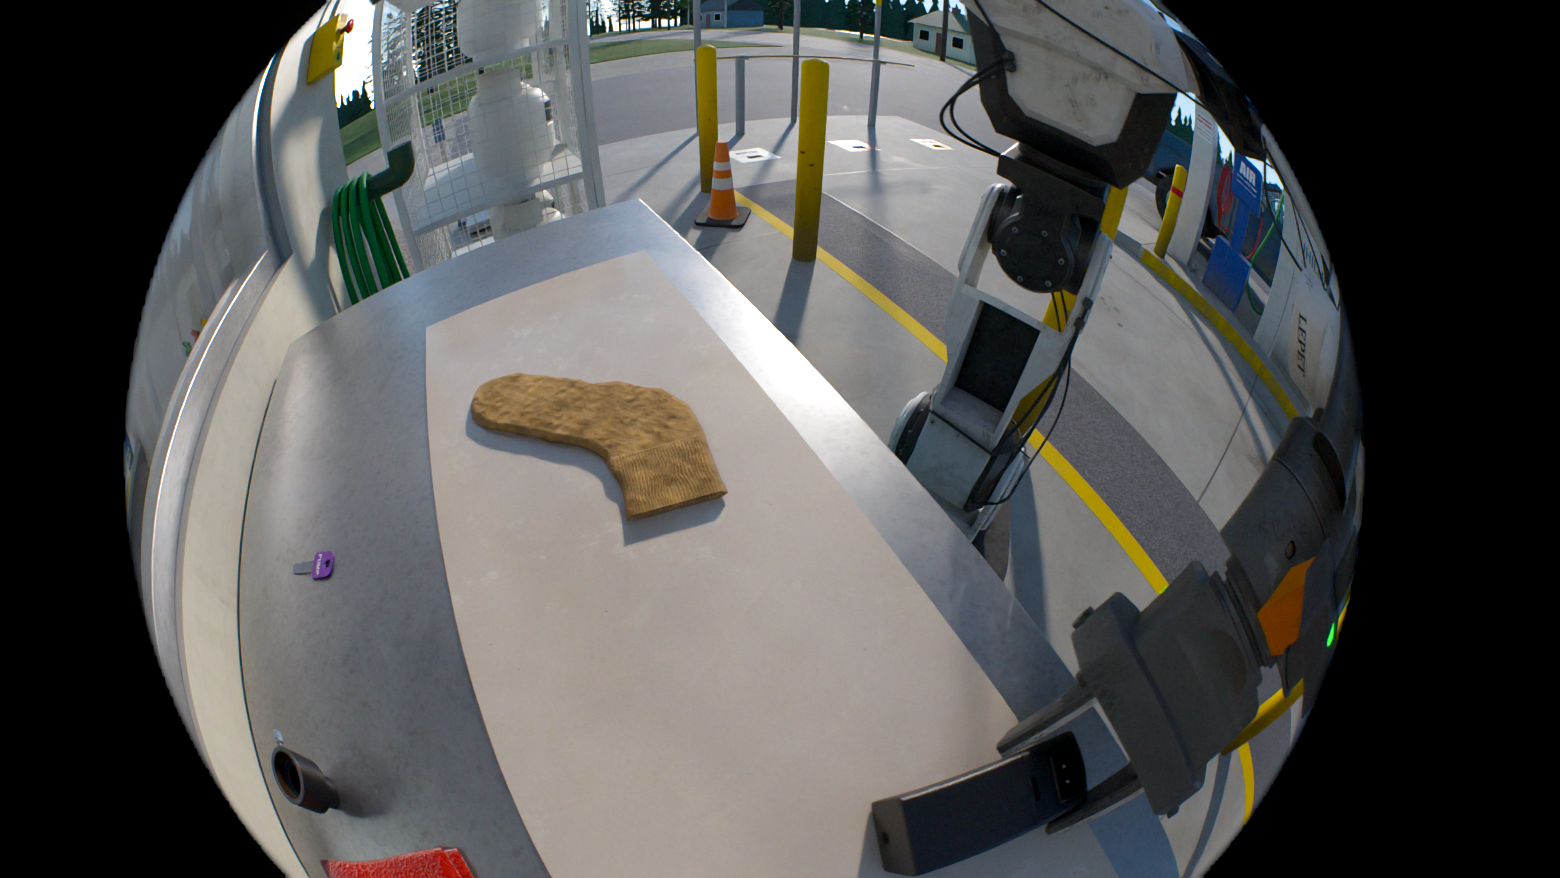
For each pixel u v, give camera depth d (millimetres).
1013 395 572
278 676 207
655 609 265
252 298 404
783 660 248
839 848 183
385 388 388
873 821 191
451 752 206
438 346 419
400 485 318
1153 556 1269
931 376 1782
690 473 315
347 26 340
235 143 217
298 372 419
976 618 261
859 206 2782
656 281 471
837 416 359
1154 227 3535
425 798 184
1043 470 1504
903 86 7064
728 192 2462
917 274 2260
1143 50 177
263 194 387
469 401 369
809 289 2136
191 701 92
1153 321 2206
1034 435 1602
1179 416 1697
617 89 6310
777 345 410
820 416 359
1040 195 430
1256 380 1986
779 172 3158
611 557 285
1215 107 172
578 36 1117
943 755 210
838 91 5876
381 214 867
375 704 215
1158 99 228
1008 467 656
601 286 469
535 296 463
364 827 158
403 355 418
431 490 316
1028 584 1249
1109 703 140
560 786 201
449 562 278
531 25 1058
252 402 375
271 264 465
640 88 6174
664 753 216
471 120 1267
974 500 670
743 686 239
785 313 2015
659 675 242
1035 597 1222
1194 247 2524
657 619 262
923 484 743
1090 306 465
